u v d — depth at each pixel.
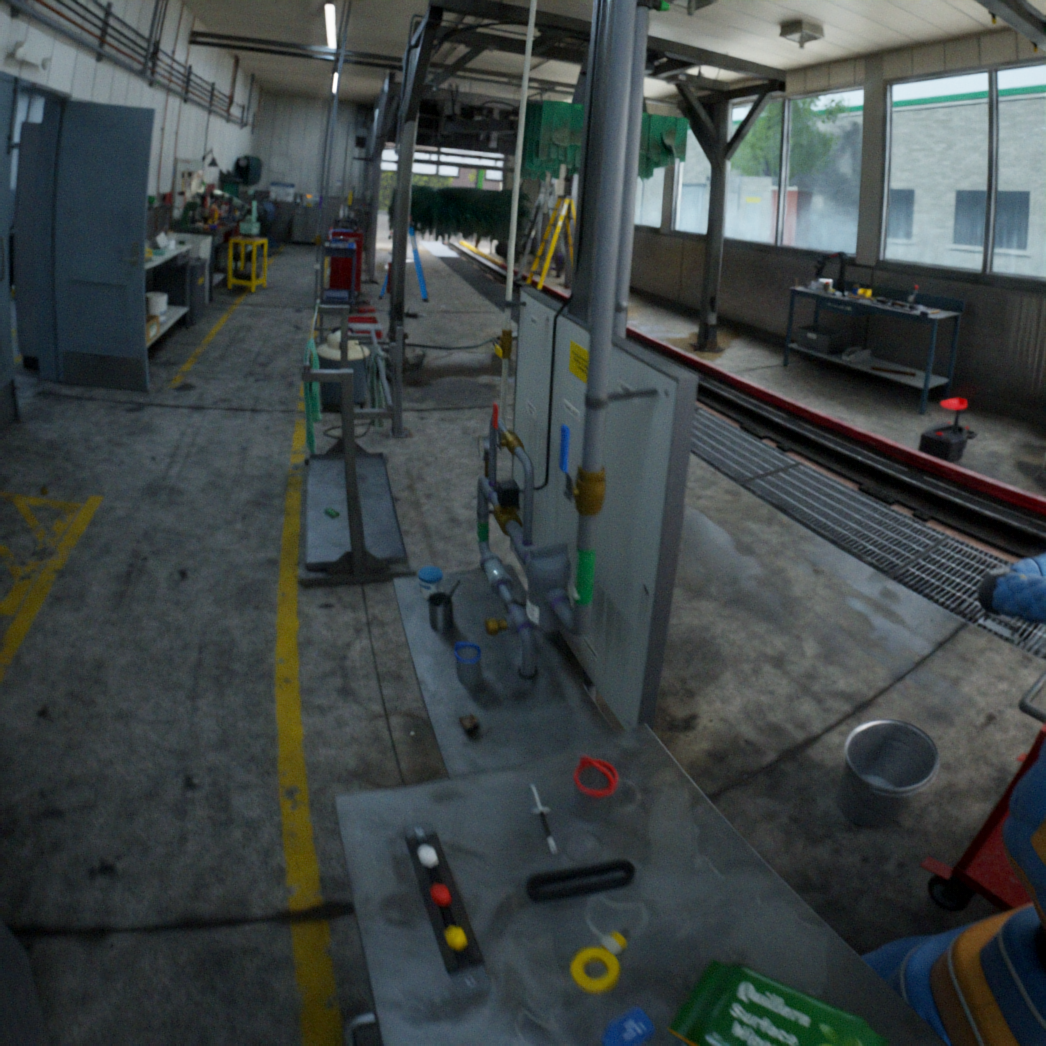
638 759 0.595
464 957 0.235
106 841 0.423
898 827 0.816
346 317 2.932
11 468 1.657
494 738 0.796
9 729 0.537
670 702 1.441
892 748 1.039
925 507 2.715
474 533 2.435
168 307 4.549
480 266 11.867
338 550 2.005
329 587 1.803
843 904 0.604
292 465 2.733
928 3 4.286
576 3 5.292
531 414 1.367
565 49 5.771
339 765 0.968
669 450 0.822
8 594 0.978
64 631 0.986
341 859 0.657
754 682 1.532
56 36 2.596
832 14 4.911
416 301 7.777
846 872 0.702
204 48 6.447
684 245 9.033
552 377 1.232
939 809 0.842
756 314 7.362
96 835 0.423
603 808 0.493
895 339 5.381
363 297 7.556
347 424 1.907
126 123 3.097
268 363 4.293
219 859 0.526
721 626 1.866
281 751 0.947
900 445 3.434
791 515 2.812
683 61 5.781
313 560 1.888
